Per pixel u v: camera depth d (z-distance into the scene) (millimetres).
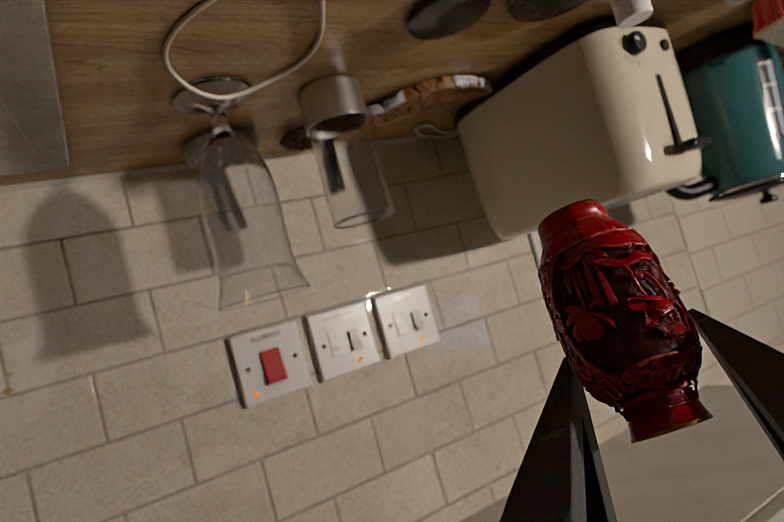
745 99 763
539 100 642
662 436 852
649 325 152
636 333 154
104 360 603
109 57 411
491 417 813
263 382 665
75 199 621
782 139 763
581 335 162
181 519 607
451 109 762
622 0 392
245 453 650
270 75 511
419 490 740
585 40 589
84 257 614
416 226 820
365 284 763
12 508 543
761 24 673
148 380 619
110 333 611
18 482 549
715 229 1152
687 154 614
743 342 144
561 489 141
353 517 692
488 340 838
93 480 577
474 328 831
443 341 802
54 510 557
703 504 619
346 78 550
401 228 807
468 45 570
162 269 648
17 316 575
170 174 674
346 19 452
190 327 650
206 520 617
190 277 661
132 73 441
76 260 610
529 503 143
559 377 175
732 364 141
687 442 802
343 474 697
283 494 660
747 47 758
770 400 127
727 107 773
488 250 872
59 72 411
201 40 423
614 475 761
